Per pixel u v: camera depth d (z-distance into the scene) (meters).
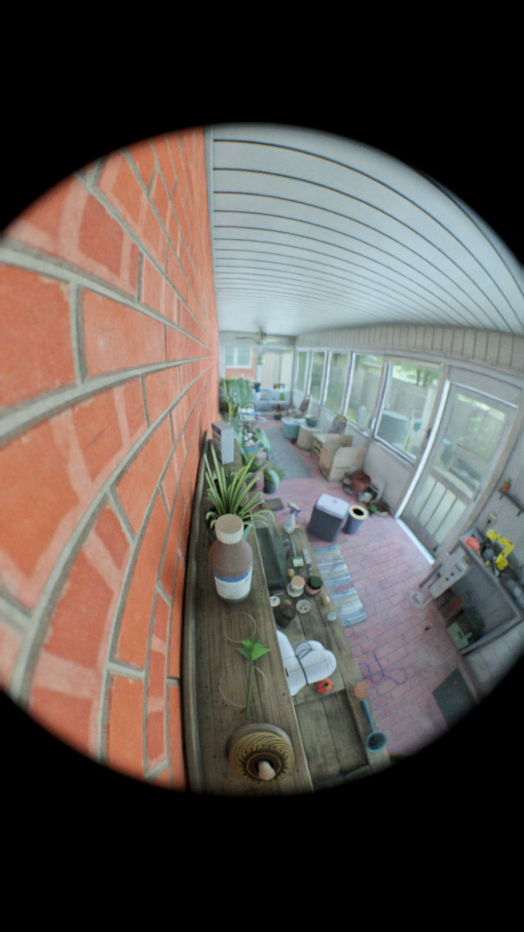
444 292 0.719
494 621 0.632
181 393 0.417
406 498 2.335
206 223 0.510
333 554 2.063
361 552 2.060
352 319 2.446
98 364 0.104
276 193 0.366
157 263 0.167
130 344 0.148
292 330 4.636
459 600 1.041
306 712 0.397
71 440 0.084
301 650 0.417
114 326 0.115
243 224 0.613
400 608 1.361
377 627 1.253
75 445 0.088
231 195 0.386
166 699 0.118
